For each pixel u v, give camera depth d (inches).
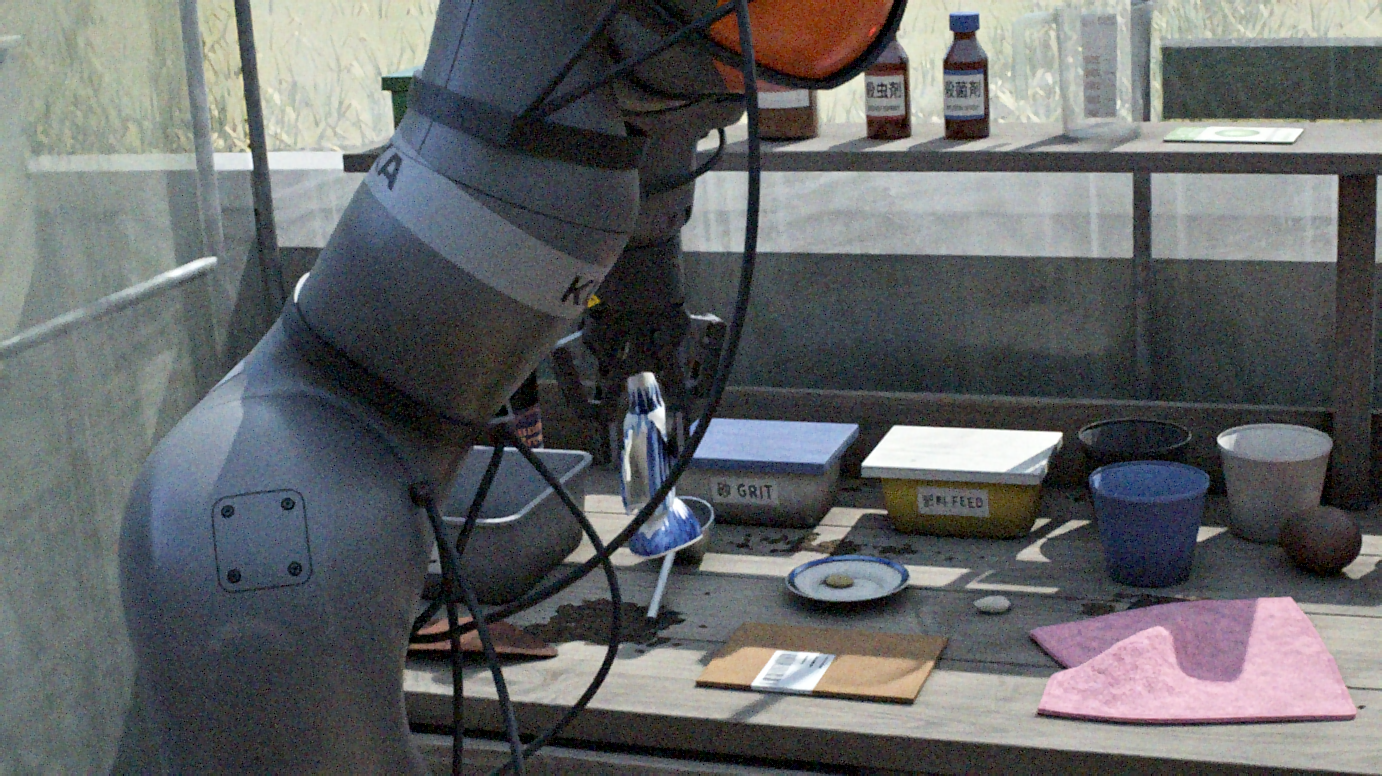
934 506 76.84
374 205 41.99
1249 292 83.80
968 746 60.39
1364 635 65.88
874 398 83.70
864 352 90.00
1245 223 83.09
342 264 42.72
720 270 91.16
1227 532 75.92
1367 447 76.47
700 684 65.31
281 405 44.00
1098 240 85.28
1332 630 66.46
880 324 89.41
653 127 56.06
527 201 41.04
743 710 63.40
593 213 41.85
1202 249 83.96
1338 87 77.60
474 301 41.51
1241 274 83.71
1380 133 71.95
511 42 40.64
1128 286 85.39
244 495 41.70
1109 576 72.39
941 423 83.05
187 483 42.09
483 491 46.15
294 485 41.98
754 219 38.93
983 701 62.96
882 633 68.11
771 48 41.09
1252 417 78.82
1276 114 78.64
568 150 41.07
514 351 42.75
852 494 82.77
